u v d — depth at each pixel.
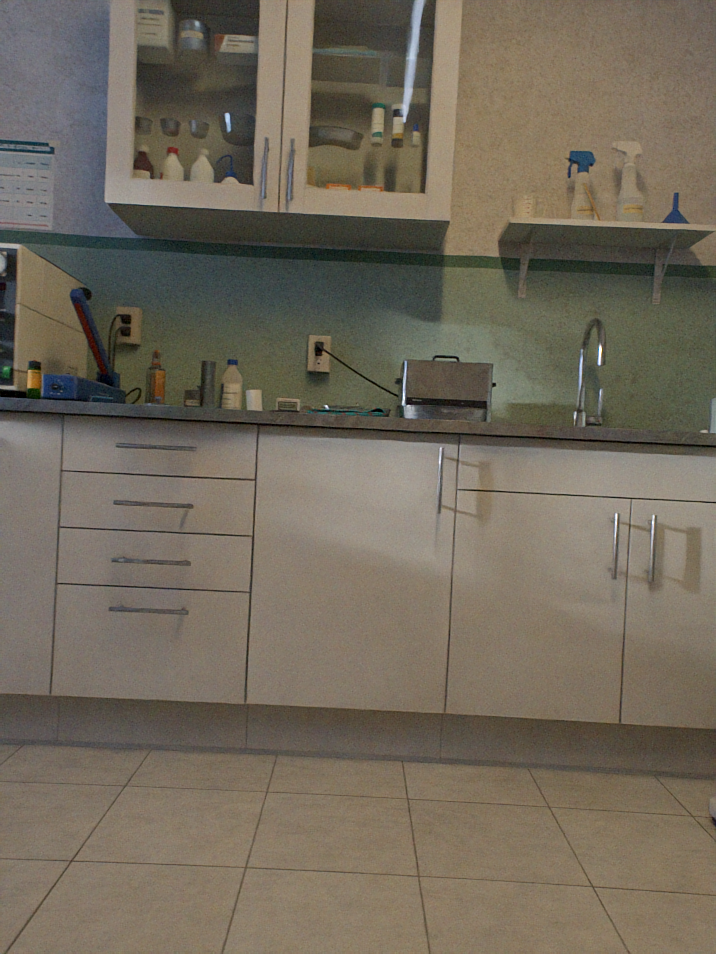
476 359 2.564
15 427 1.988
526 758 2.070
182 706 2.068
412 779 1.954
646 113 2.548
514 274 2.559
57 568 2.005
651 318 2.562
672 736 2.068
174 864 1.508
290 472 1.990
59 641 1.999
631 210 2.412
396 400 2.567
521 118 2.549
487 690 2.001
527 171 2.553
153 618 1.998
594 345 2.563
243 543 1.994
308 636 1.998
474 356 2.564
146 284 2.561
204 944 1.272
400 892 1.447
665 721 2.002
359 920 1.355
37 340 2.132
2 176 2.551
